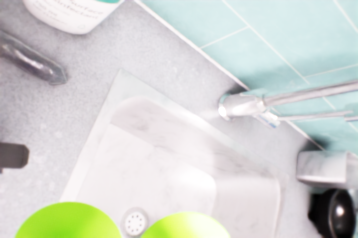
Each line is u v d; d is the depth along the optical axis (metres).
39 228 0.104
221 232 0.115
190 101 0.524
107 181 0.603
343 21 0.398
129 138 0.640
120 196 0.618
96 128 0.412
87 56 0.419
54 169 0.374
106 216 0.108
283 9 0.410
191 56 0.539
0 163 0.208
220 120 0.563
